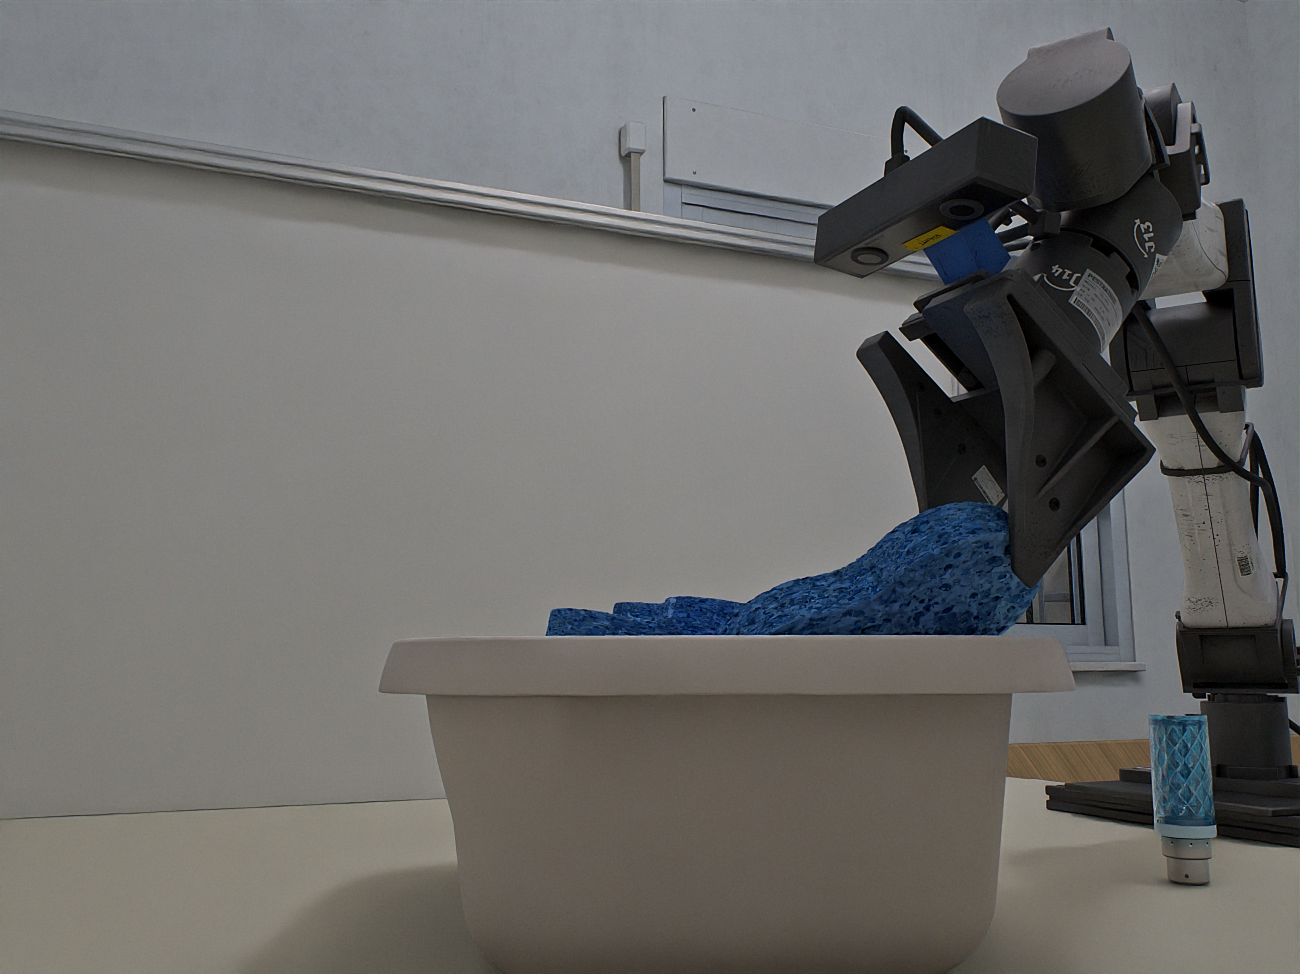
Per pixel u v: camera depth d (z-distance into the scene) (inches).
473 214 47.99
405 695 44.15
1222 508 33.41
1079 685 97.54
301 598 43.17
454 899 25.04
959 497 22.02
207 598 41.90
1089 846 32.15
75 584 40.30
